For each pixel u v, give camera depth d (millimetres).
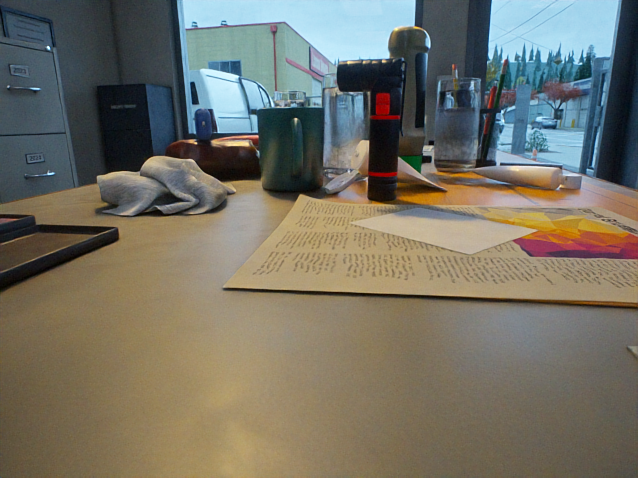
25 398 123
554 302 181
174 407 119
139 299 194
